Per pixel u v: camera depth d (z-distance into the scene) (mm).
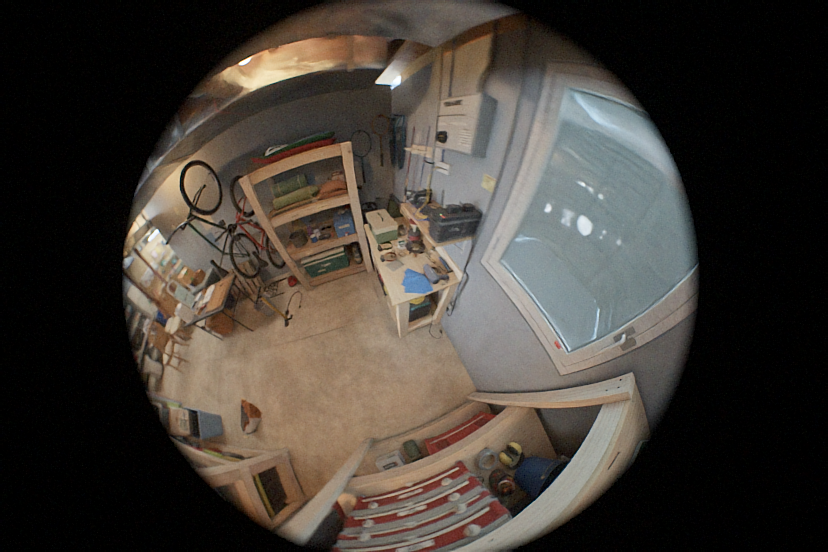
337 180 1368
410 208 990
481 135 441
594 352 279
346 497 218
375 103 980
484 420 759
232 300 1589
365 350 1515
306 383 1192
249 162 806
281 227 1595
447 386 1300
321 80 328
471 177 679
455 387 1290
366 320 1743
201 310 790
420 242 1186
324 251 1751
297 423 884
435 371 1403
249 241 1425
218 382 791
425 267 1090
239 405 752
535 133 287
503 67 172
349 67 279
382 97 942
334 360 1407
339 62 236
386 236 1291
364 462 751
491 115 366
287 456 570
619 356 173
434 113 655
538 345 553
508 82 214
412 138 972
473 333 1127
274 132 751
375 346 1553
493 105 327
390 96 955
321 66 220
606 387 161
